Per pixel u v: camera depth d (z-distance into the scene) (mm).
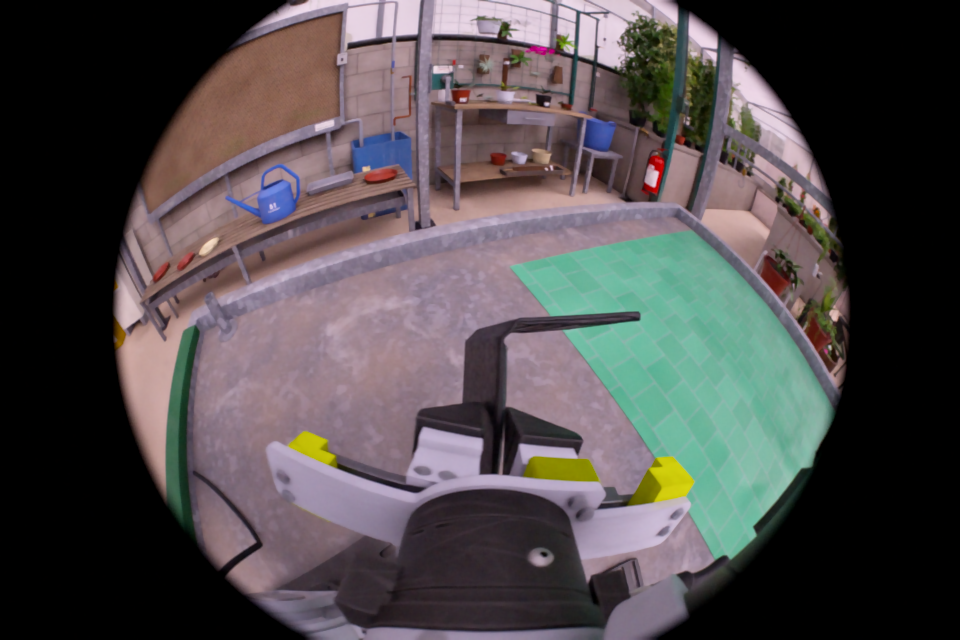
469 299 401
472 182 2496
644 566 158
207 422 223
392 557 171
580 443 109
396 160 1773
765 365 326
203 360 286
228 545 122
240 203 1074
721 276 503
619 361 338
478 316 381
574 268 461
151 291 840
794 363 323
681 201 2646
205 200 1357
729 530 154
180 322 1187
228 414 242
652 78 1687
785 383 292
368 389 299
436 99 1863
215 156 1134
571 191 2395
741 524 152
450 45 1507
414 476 83
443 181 2453
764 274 560
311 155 1732
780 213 1402
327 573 142
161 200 947
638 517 75
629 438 268
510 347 350
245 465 205
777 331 390
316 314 369
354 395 293
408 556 51
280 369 302
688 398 297
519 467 98
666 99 1671
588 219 561
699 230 631
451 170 2119
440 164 2323
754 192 3718
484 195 2297
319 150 1740
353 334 350
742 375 315
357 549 170
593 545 77
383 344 343
